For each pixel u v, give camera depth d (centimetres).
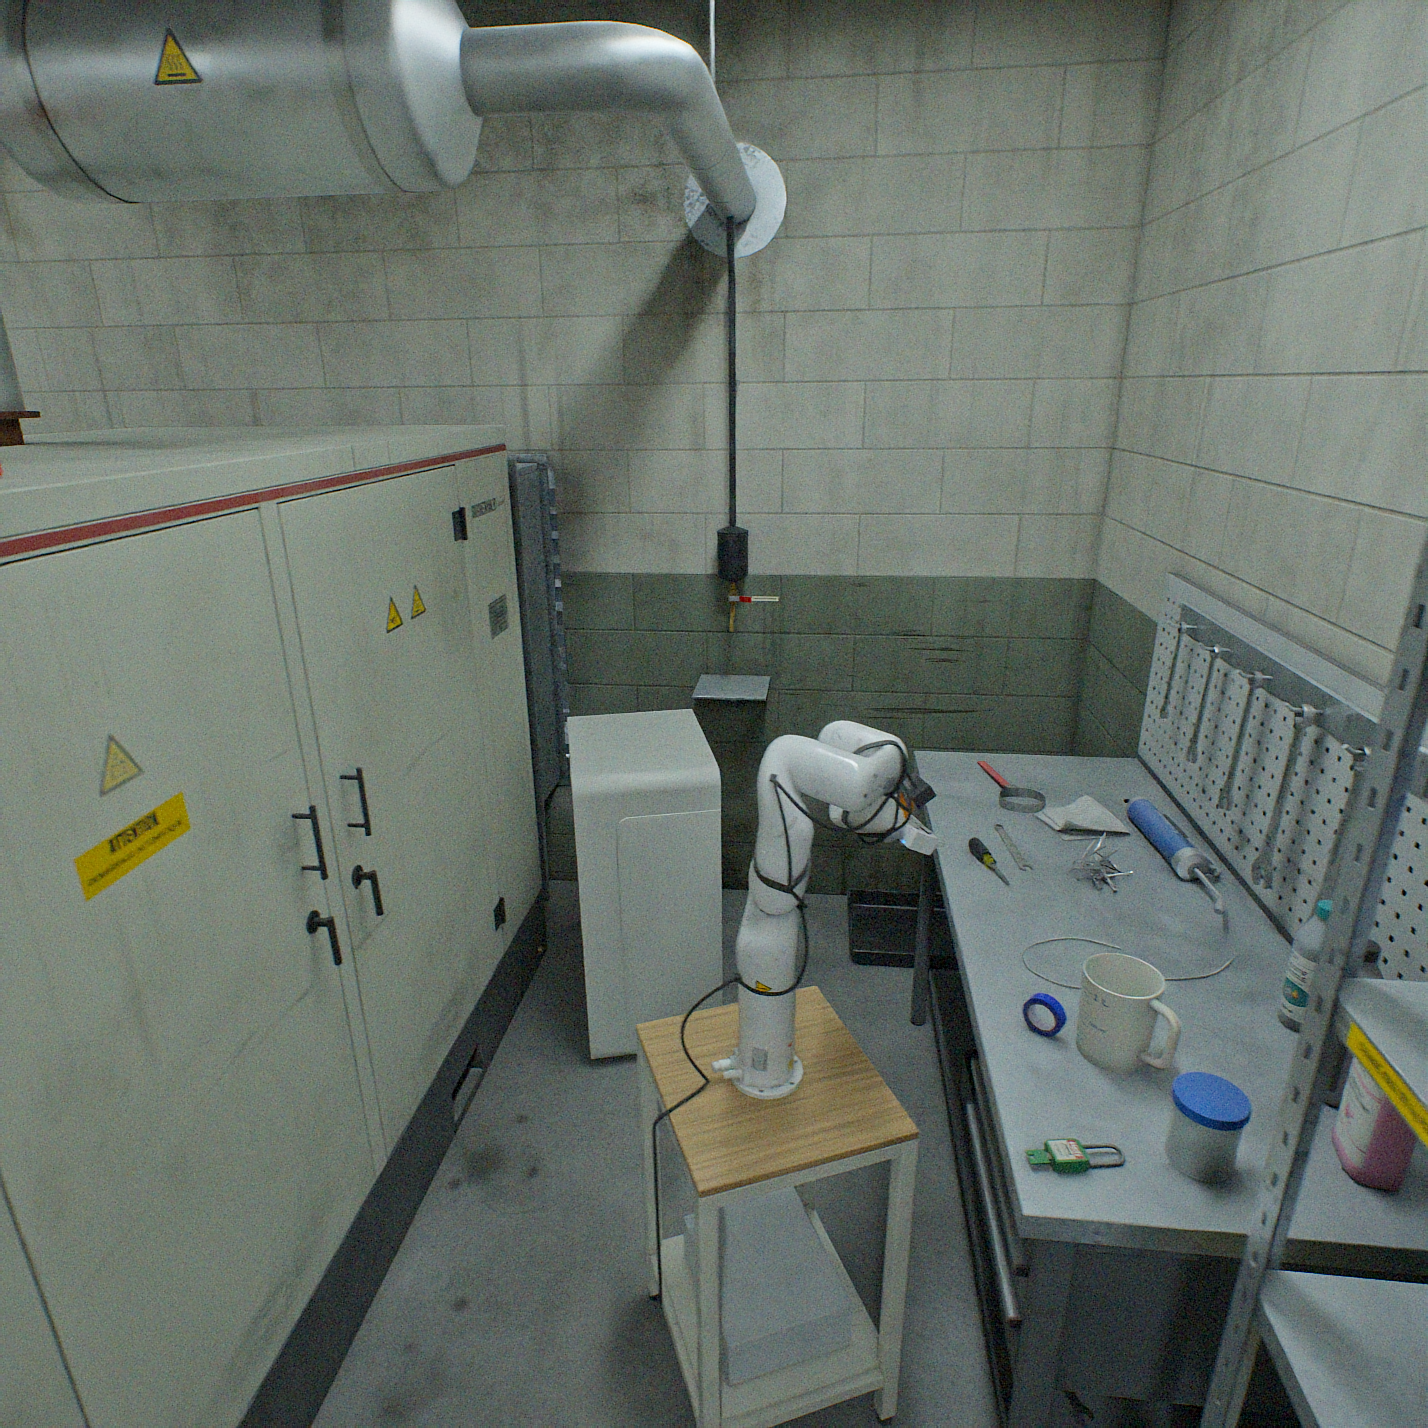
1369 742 140.2
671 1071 158.9
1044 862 192.1
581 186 272.7
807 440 289.2
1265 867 162.4
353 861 178.5
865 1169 223.3
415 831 205.9
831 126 259.7
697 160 192.6
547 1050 264.6
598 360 288.8
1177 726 216.5
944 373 277.8
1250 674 172.4
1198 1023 143.6
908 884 337.6
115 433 231.3
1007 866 190.7
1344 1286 91.1
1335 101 160.4
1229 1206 111.9
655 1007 252.9
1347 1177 115.7
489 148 272.2
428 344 293.5
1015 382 276.2
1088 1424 153.3
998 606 299.4
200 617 132.2
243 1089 145.7
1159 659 229.2
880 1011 279.2
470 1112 242.4
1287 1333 86.7
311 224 285.5
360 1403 173.3
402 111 146.7
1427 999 78.1
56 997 108.9
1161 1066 128.6
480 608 241.2
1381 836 76.5
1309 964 137.4
